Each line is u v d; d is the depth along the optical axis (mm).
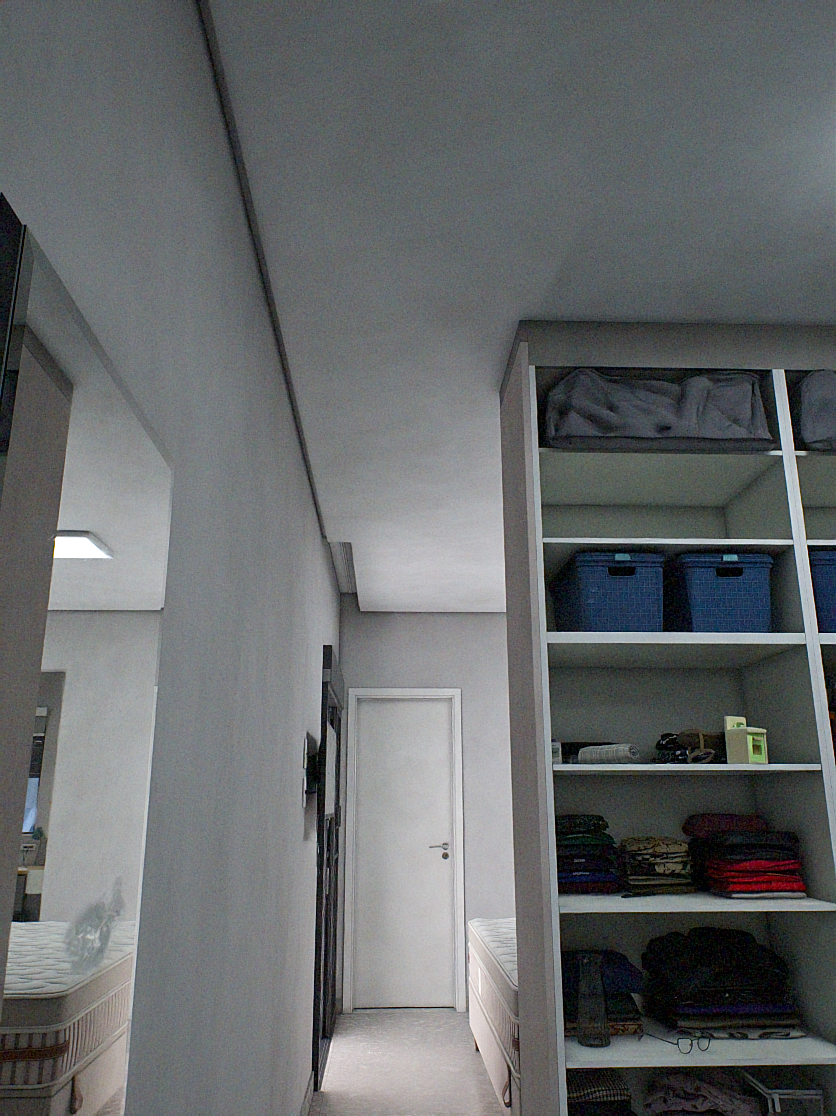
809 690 2285
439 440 3381
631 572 2544
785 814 2417
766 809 2537
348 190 1996
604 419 2411
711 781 2633
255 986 2332
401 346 2681
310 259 2249
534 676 2251
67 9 923
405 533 4554
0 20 765
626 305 2462
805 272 2311
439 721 6359
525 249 2211
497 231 2141
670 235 2158
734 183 1976
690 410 2414
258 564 2331
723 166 1923
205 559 1648
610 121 1795
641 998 2462
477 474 3734
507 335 2619
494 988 3781
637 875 2453
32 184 836
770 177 1958
